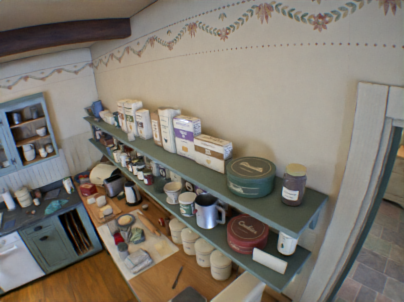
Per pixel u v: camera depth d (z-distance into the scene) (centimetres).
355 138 55.8
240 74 85.8
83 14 110.7
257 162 83.2
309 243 82.5
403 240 207.0
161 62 128.0
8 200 208.7
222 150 89.0
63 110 243.8
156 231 171.3
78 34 123.3
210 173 95.2
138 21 133.8
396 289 153.6
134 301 198.0
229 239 91.5
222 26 83.6
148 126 144.8
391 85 43.6
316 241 79.6
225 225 106.4
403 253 189.8
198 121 102.5
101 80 237.2
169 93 132.0
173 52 115.5
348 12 46.1
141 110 144.7
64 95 239.7
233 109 95.6
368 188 57.4
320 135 67.1
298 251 83.8
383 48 42.5
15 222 190.7
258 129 88.2
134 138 147.9
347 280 184.1
